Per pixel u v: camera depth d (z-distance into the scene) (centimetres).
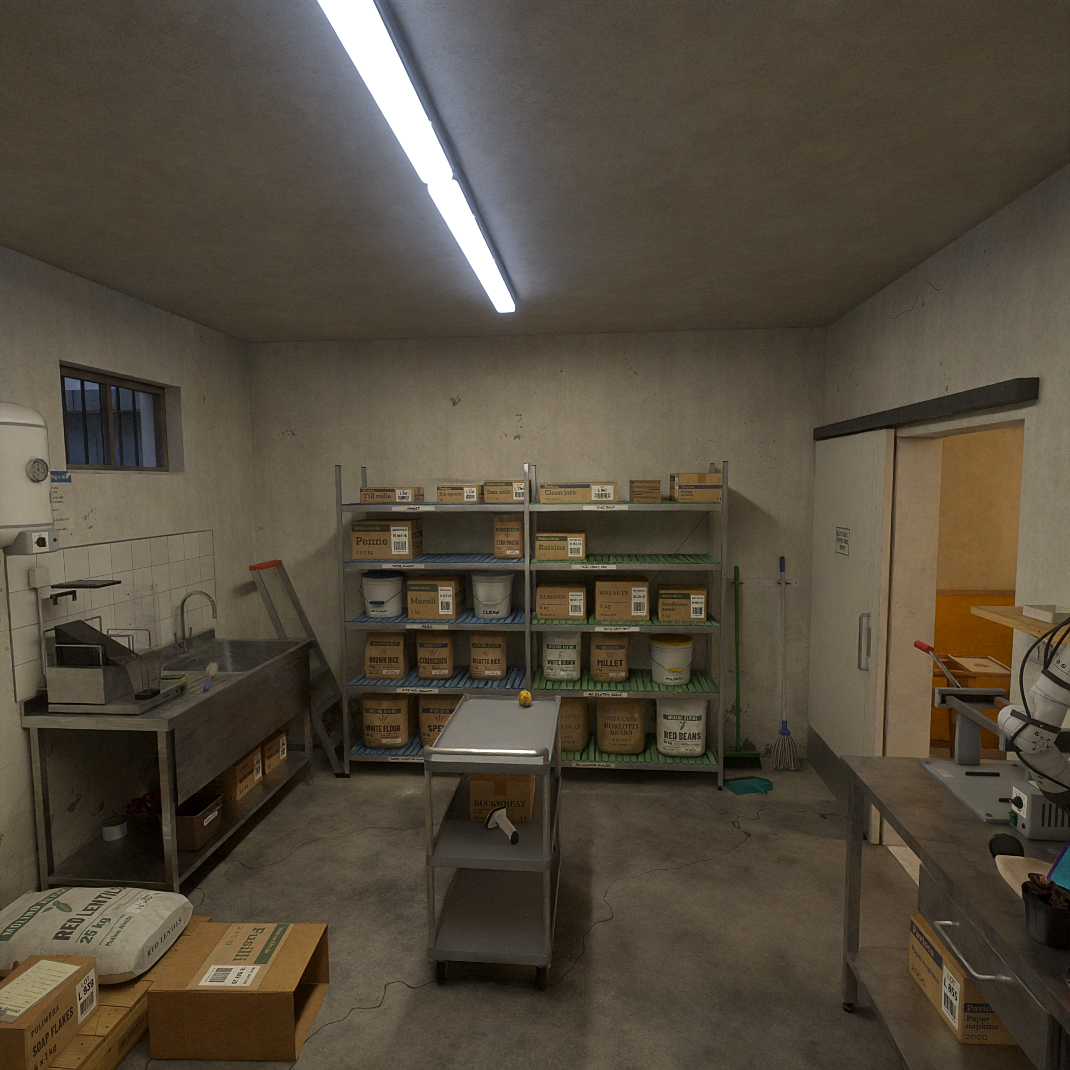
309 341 467.0
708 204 241.1
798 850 346.3
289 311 385.6
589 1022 237.1
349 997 249.6
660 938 280.5
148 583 366.6
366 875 327.2
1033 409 229.0
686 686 447.6
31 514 245.7
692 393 446.4
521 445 459.7
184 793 291.7
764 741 461.8
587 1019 238.5
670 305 379.0
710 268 313.7
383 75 148.6
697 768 414.6
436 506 415.6
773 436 444.0
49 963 220.8
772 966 263.8
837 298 367.2
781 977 257.9
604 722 427.5
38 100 172.9
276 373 471.1
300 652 404.3
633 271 317.2
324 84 166.9
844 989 240.9
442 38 150.0
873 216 253.3
